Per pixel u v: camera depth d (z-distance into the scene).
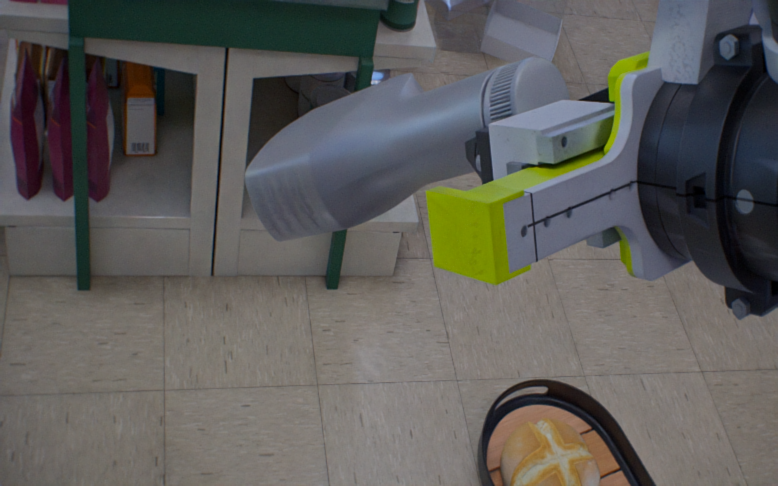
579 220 0.322
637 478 2.025
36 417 1.823
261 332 2.068
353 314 2.159
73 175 1.858
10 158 2.009
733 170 0.307
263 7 1.765
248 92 1.880
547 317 2.293
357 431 1.972
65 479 1.761
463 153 0.431
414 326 2.179
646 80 0.336
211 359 1.996
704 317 2.419
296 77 2.330
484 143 0.355
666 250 0.347
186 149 2.146
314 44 1.834
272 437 1.916
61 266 2.020
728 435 2.199
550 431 1.976
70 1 1.675
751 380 2.323
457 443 2.011
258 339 2.055
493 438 2.017
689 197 0.317
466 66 2.837
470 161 0.418
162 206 2.026
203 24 1.757
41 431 1.808
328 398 2.005
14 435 1.790
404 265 2.287
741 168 0.303
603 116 0.344
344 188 0.487
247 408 1.944
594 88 2.922
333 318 2.138
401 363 2.106
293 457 1.900
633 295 2.408
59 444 1.800
